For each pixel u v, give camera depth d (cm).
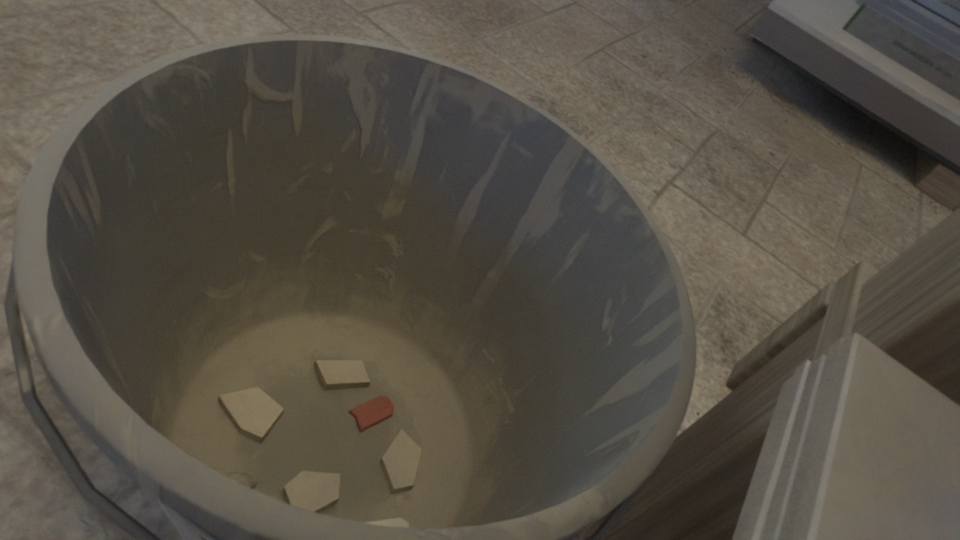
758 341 69.0
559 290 40.7
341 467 43.2
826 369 21.2
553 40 103.3
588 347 37.4
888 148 125.0
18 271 20.5
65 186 24.1
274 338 48.1
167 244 35.0
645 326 32.9
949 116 107.2
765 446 21.1
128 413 18.5
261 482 40.7
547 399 39.7
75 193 25.1
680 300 31.1
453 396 50.0
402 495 43.3
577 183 38.7
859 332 27.1
